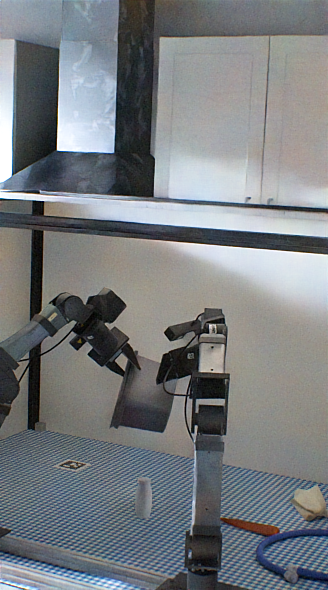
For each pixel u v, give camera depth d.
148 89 3.773
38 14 3.990
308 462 2.980
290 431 2.994
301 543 2.493
